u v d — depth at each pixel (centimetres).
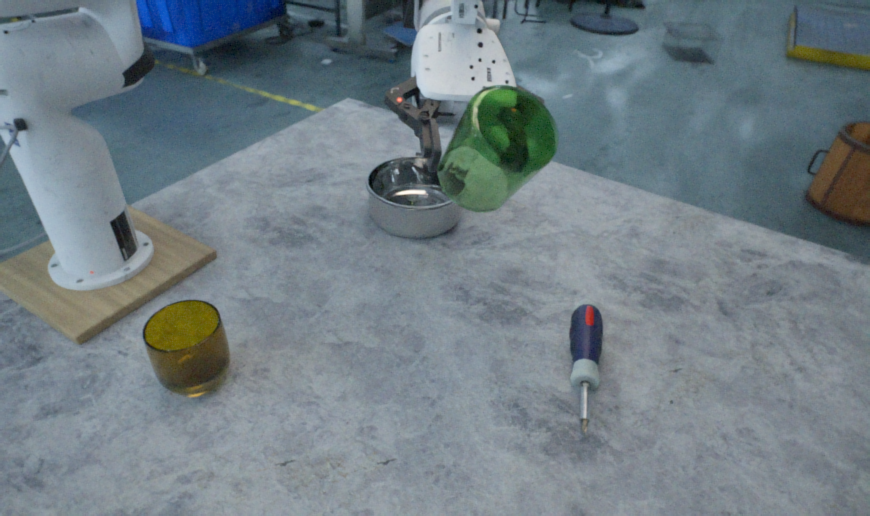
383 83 327.5
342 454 56.7
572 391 64.6
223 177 98.8
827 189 231.1
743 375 67.8
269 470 54.9
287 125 276.8
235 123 275.9
